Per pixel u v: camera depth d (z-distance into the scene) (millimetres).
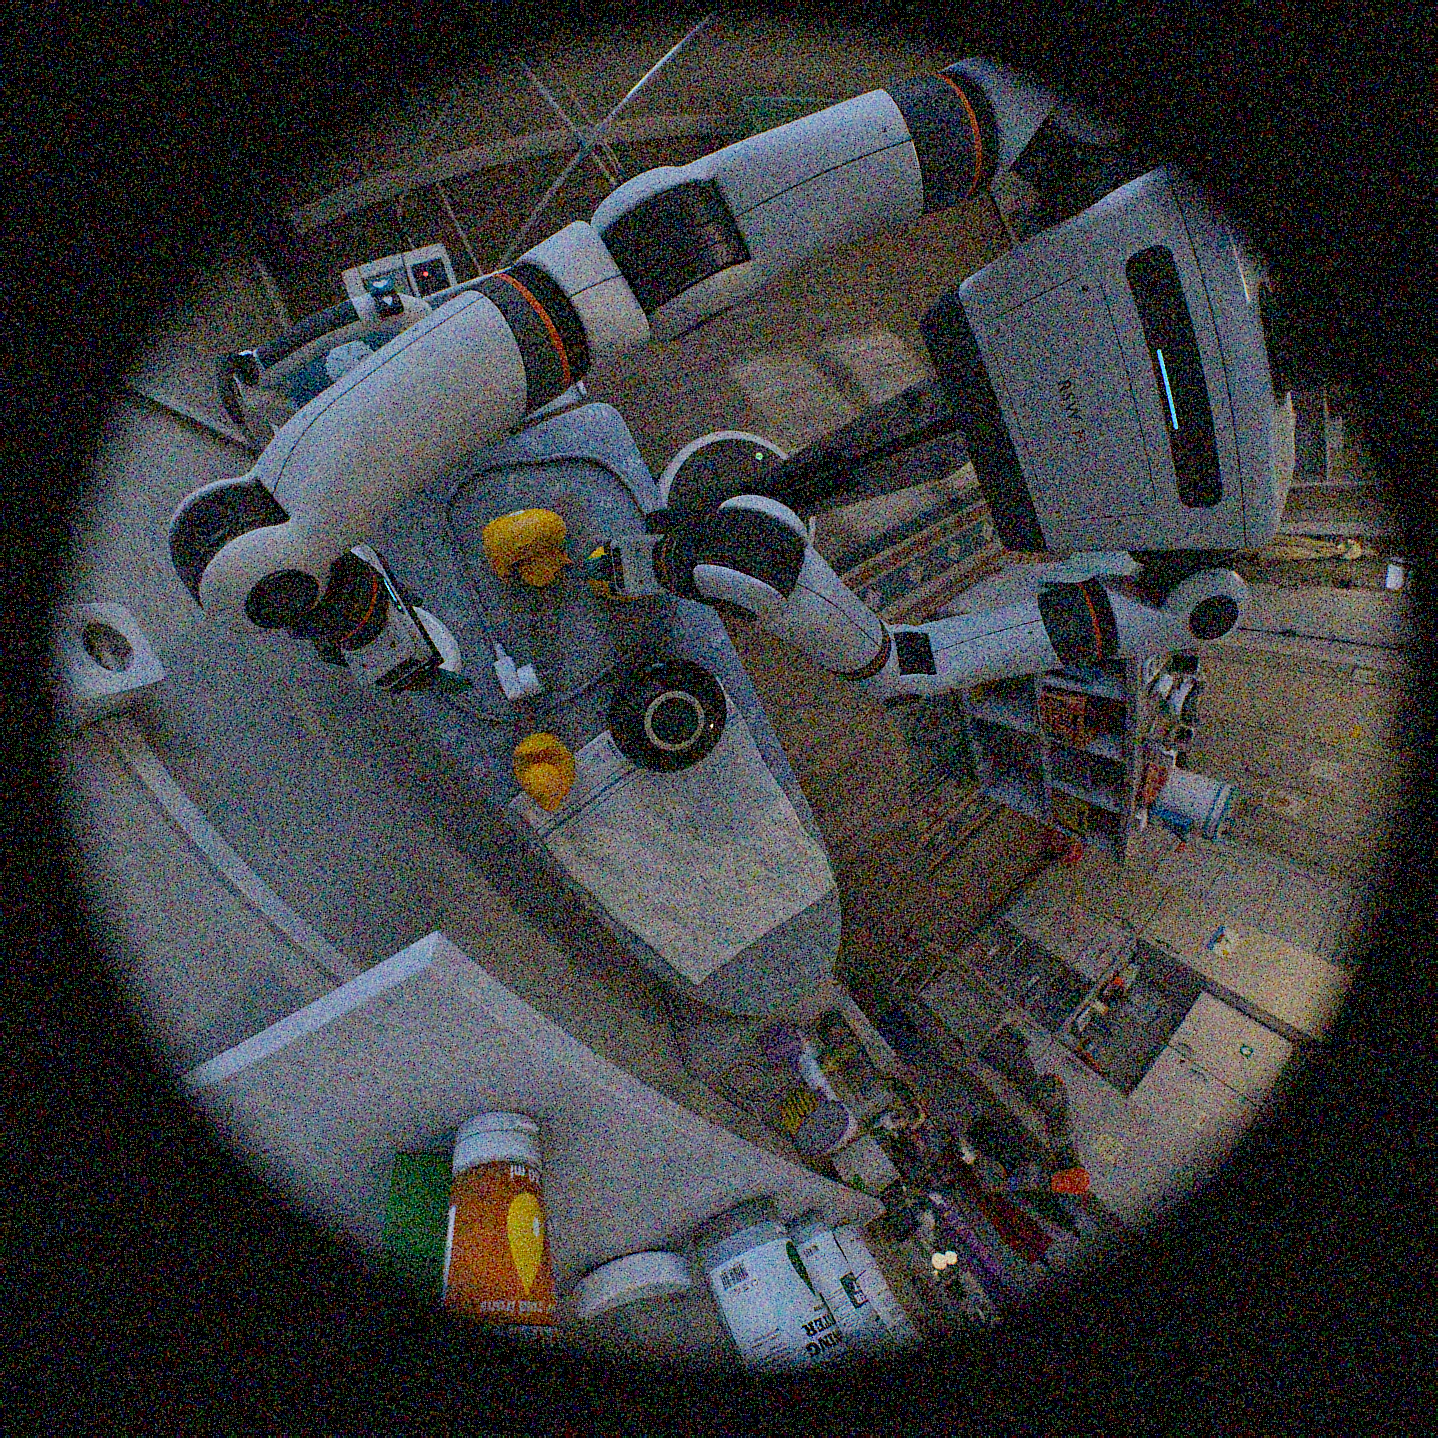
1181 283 163
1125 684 1261
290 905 263
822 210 194
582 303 189
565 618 474
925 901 2421
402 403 160
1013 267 239
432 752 661
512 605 448
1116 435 265
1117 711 1521
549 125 806
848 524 1628
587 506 456
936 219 1467
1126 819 1391
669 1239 222
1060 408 287
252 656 352
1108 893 2468
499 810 490
